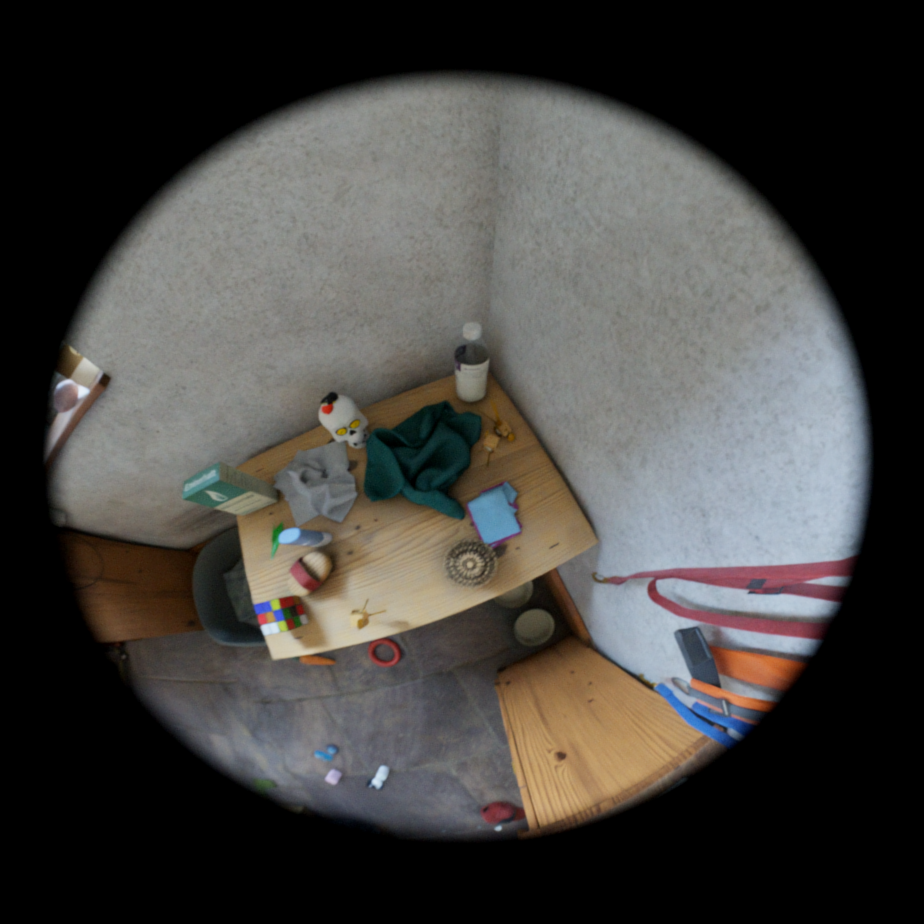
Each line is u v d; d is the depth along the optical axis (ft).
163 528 2.008
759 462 0.442
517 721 1.463
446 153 0.588
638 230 0.465
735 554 0.569
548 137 0.402
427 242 1.039
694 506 0.746
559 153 0.438
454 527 1.600
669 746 0.511
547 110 0.290
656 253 0.469
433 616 1.363
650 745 0.602
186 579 2.468
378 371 1.818
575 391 1.249
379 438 1.679
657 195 0.326
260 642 2.414
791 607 0.304
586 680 1.684
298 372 1.468
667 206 0.329
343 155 0.470
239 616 2.580
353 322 1.339
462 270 1.285
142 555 1.832
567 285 0.902
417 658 2.787
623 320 0.748
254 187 0.426
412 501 1.658
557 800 0.468
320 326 1.253
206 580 2.615
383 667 2.717
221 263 0.634
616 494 1.247
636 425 0.934
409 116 0.375
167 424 1.123
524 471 1.743
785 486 0.363
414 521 1.622
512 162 0.621
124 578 1.369
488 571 1.345
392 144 0.489
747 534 0.515
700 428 0.632
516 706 1.712
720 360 0.471
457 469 1.571
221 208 0.422
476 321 1.738
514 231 0.958
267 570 1.466
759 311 0.292
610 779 0.488
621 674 1.504
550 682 1.924
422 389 2.069
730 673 0.422
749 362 0.385
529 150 0.509
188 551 2.825
